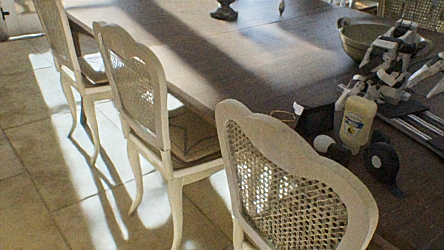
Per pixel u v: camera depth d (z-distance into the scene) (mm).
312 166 698
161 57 1521
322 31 1905
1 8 3565
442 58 873
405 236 773
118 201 1899
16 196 1902
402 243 766
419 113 1195
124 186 1994
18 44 3616
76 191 1948
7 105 2649
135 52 1158
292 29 1914
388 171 881
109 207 1862
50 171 2073
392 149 888
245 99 1247
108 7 2084
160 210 1857
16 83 2936
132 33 1746
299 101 1252
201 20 1974
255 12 2151
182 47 1629
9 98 2734
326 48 1697
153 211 1850
